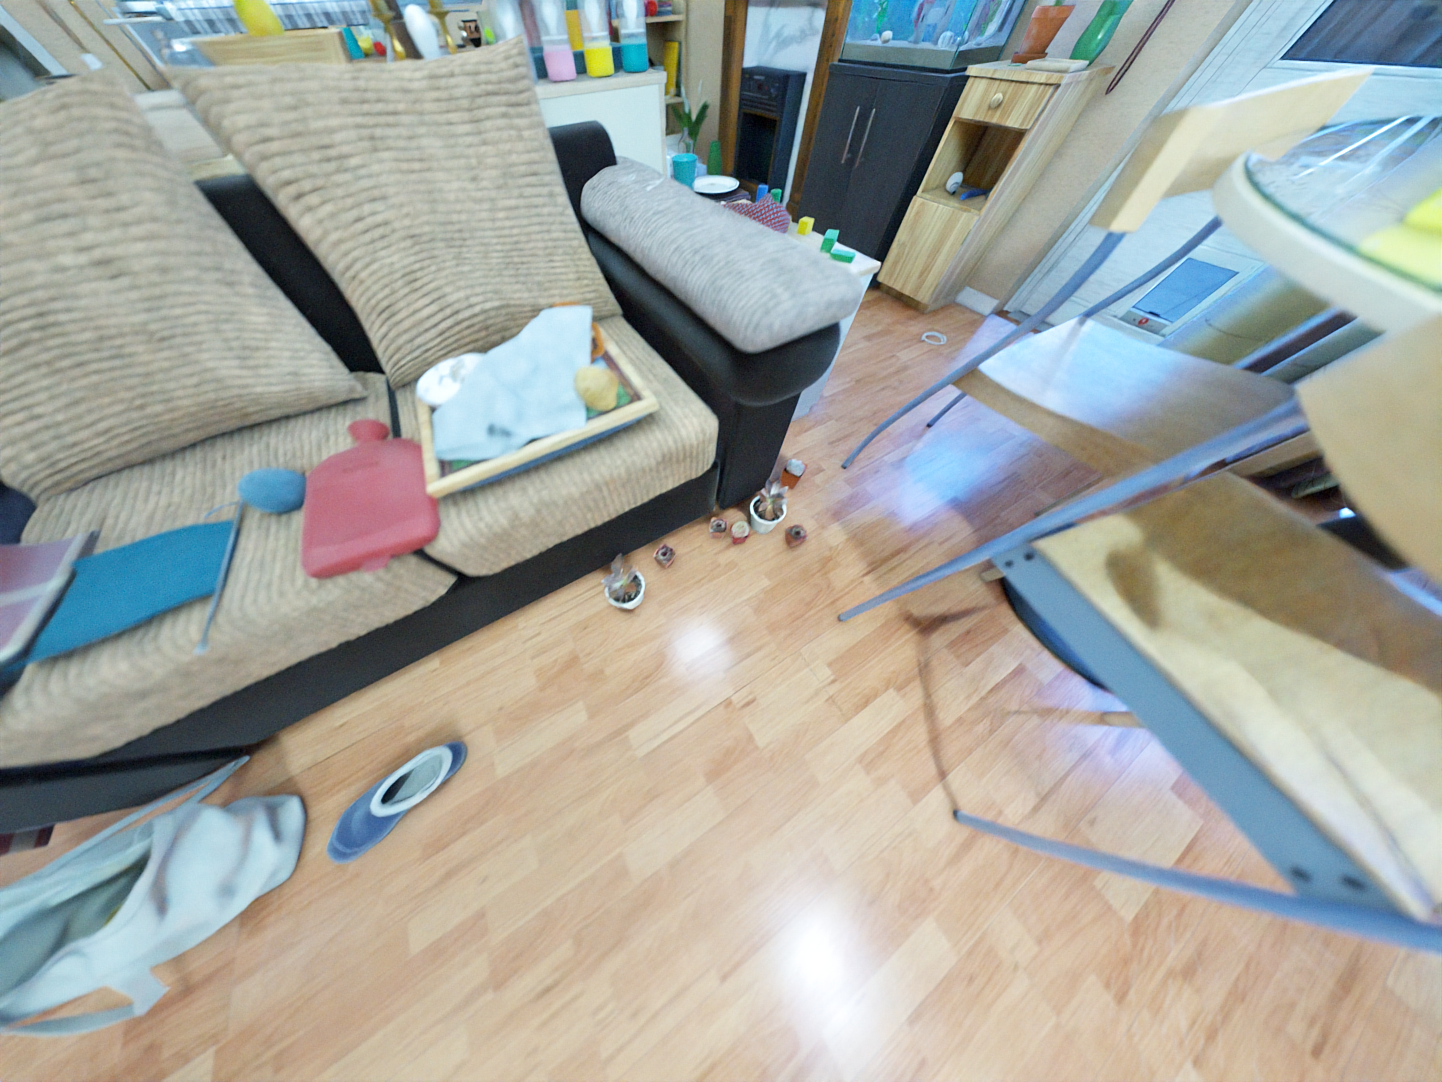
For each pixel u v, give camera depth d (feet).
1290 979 1.766
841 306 1.630
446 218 1.945
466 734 2.466
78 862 1.701
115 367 1.663
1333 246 0.959
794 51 5.903
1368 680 1.198
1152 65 3.304
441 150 1.880
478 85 1.886
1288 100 1.612
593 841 2.134
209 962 1.909
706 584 3.032
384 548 1.565
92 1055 1.749
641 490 2.206
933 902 1.950
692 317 1.959
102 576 1.567
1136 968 1.801
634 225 2.135
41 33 5.082
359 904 2.015
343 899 2.028
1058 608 1.511
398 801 2.237
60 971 1.459
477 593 2.267
